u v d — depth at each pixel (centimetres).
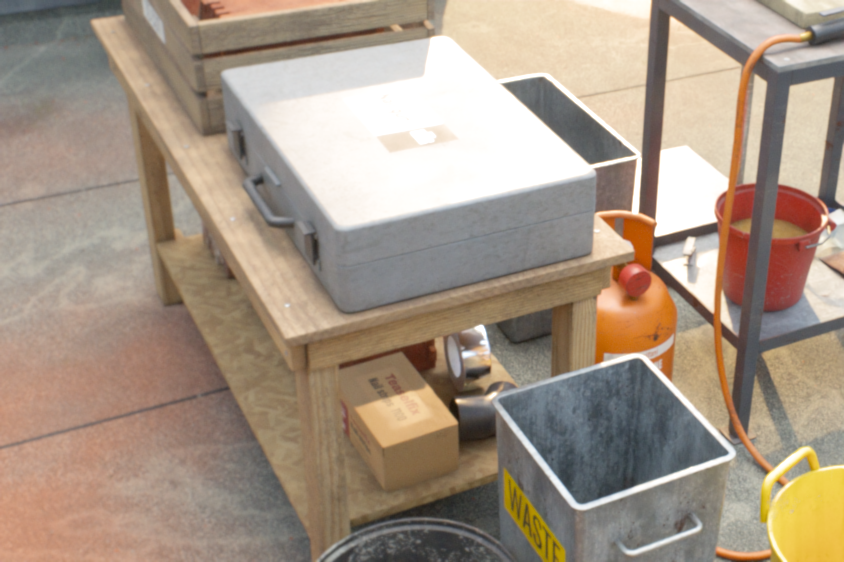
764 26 246.7
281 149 203.7
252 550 239.4
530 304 211.3
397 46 238.0
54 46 407.8
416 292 197.3
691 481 196.3
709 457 204.3
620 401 219.7
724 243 254.1
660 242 295.0
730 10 252.1
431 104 219.8
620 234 295.9
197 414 269.5
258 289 197.1
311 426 203.0
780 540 228.5
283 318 191.5
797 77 235.5
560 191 202.0
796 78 235.5
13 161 348.0
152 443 261.4
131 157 353.9
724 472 199.2
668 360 270.2
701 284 283.6
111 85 388.4
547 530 199.0
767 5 254.5
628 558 197.7
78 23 416.0
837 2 250.4
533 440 213.7
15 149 353.4
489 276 202.8
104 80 390.8
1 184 338.0
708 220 330.9
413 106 218.7
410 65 231.8
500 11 454.4
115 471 254.1
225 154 230.2
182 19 227.9
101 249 316.8
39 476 251.6
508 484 208.9
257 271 201.0
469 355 247.4
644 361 216.1
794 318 275.3
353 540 207.1
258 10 237.5
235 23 228.3
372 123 212.7
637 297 263.2
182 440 262.7
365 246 189.0
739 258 270.4
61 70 394.4
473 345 248.0
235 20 228.0
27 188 337.2
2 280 303.5
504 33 439.0
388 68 230.2
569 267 208.0
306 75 225.7
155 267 296.8
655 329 263.2
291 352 194.1
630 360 216.7
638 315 261.1
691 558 205.5
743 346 262.8
